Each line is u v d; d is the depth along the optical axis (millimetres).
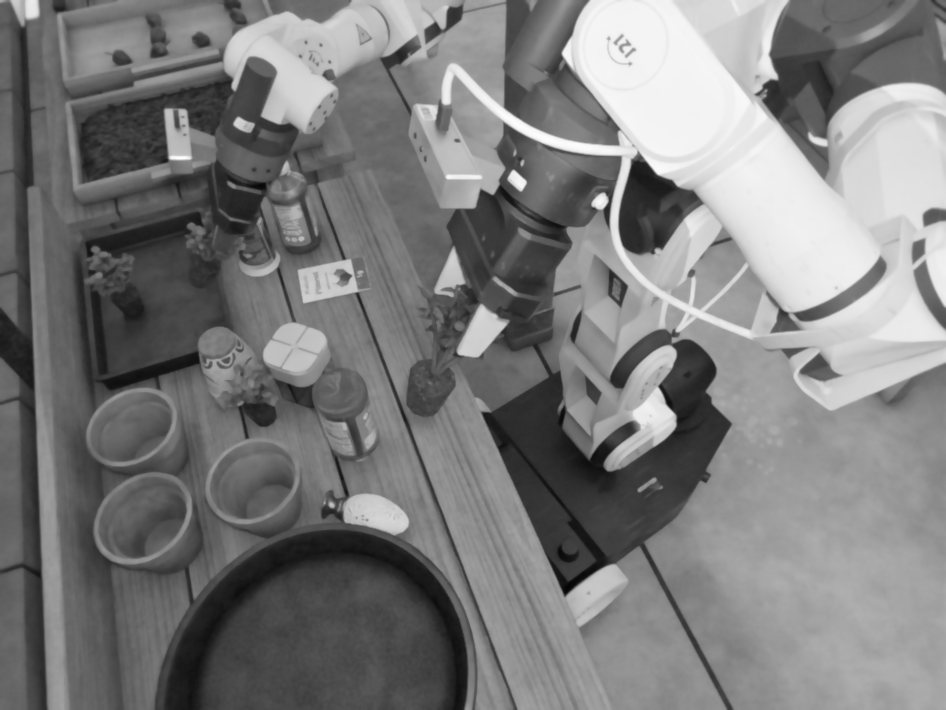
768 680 1592
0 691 1530
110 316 1162
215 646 784
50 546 802
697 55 397
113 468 913
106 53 1672
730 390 2021
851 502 1826
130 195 1445
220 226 912
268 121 830
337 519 962
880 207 521
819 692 1576
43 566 789
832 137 589
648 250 1041
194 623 770
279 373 995
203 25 1778
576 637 871
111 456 950
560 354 1444
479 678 847
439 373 647
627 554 1716
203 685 763
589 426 1540
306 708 749
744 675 1598
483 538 944
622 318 1161
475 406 1058
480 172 483
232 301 1180
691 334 2134
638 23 400
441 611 800
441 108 465
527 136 472
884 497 1832
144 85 1579
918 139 530
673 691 1582
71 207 1429
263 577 826
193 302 1176
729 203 455
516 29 1335
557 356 2097
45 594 772
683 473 1695
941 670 1597
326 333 1140
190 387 1086
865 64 576
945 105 551
